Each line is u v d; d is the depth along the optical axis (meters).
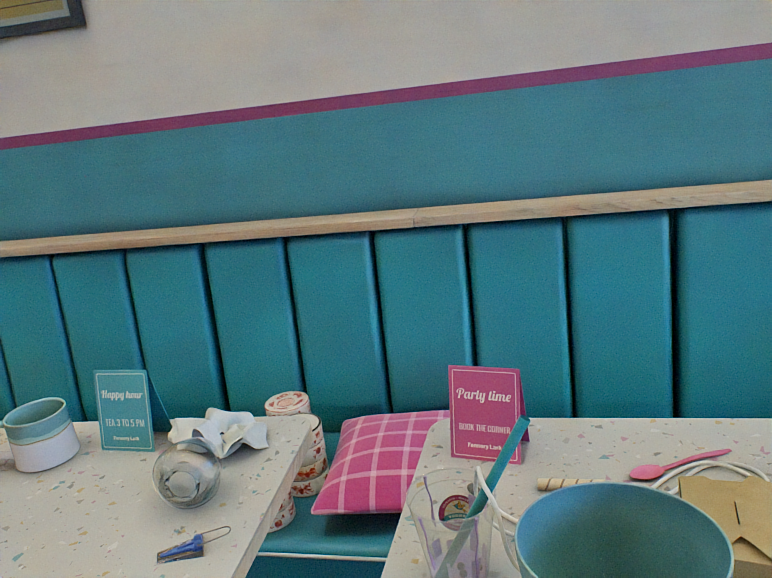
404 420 1.489
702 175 1.444
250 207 1.690
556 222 1.465
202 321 1.707
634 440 0.968
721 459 0.902
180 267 1.684
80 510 0.981
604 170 1.483
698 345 1.449
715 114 1.401
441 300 1.553
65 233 1.830
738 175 1.429
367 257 1.574
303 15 1.511
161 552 0.865
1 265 1.803
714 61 1.370
